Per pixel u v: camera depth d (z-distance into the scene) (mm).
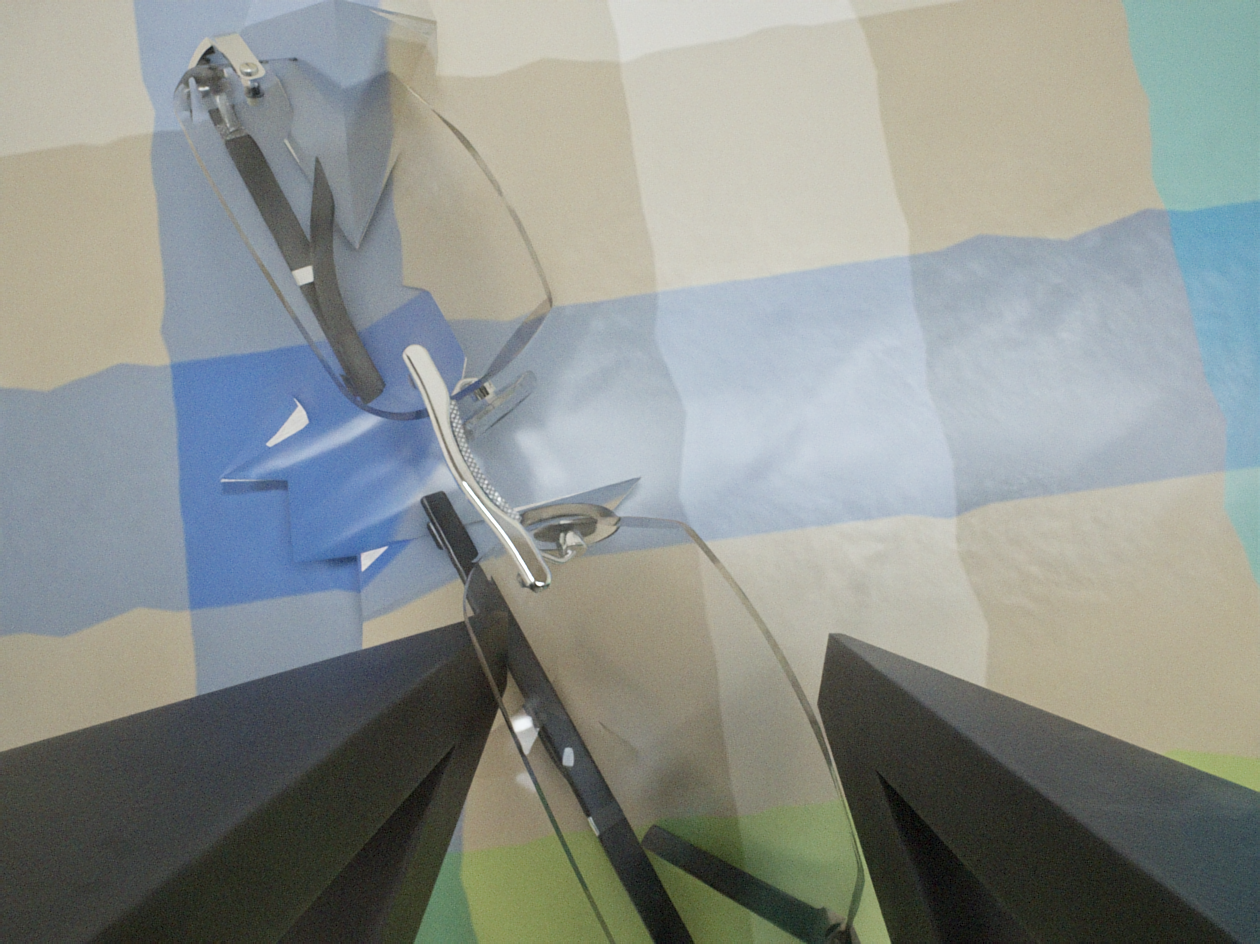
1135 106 110
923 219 110
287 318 114
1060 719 67
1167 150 109
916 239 110
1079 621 104
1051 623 104
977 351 108
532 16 115
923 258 109
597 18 115
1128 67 110
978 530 106
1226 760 101
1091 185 109
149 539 112
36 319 116
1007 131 110
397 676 70
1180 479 105
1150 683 103
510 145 114
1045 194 109
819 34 113
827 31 113
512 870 101
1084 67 111
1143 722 102
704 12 115
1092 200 109
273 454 105
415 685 68
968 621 105
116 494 113
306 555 101
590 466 108
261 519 111
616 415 109
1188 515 104
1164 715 102
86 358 115
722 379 109
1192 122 109
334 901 68
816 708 105
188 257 115
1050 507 105
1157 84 110
